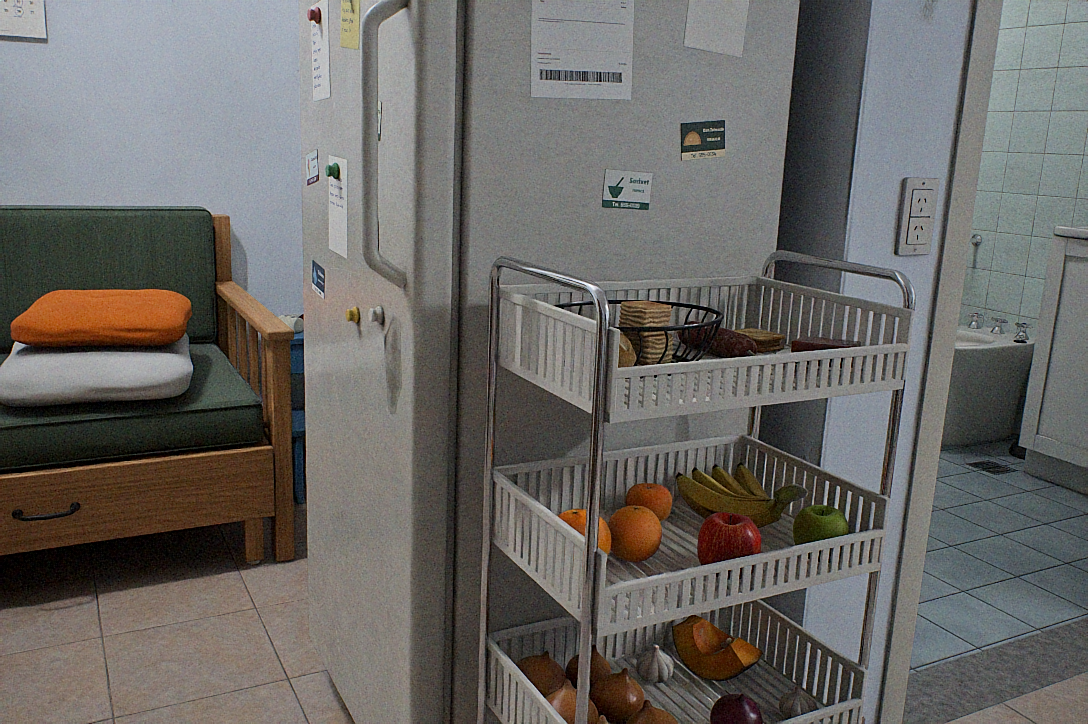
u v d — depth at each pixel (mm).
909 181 1430
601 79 1224
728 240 1379
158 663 1878
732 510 1252
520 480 1236
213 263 2746
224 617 2064
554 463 1253
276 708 1749
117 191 2739
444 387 1216
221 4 2760
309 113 1551
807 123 1458
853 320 1193
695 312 1379
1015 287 3658
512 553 1170
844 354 1074
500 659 1220
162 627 2012
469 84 1145
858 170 1387
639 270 1317
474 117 1155
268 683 1829
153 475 2131
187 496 2177
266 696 1784
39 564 2272
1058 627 2180
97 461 2117
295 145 2944
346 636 1575
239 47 2808
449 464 1257
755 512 1231
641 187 1288
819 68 1428
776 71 1353
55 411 2077
